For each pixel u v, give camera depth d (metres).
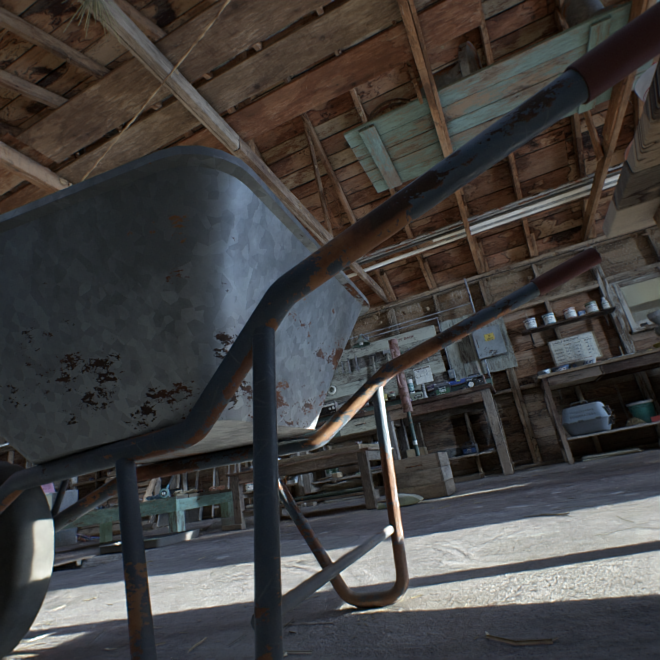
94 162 2.755
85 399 0.554
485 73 2.616
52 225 0.520
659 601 0.573
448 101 2.779
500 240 5.051
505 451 4.101
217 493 3.803
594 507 1.404
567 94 0.359
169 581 1.416
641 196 0.990
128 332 0.520
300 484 5.038
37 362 0.560
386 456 0.819
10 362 0.570
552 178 4.533
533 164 4.459
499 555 0.995
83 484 7.115
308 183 4.806
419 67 2.362
